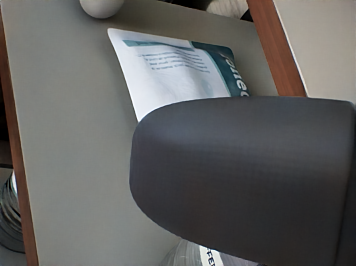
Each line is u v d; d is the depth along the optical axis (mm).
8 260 1105
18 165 783
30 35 869
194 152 134
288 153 130
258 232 134
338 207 130
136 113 856
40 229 746
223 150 133
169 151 136
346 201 131
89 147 823
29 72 841
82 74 873
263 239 135
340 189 129
